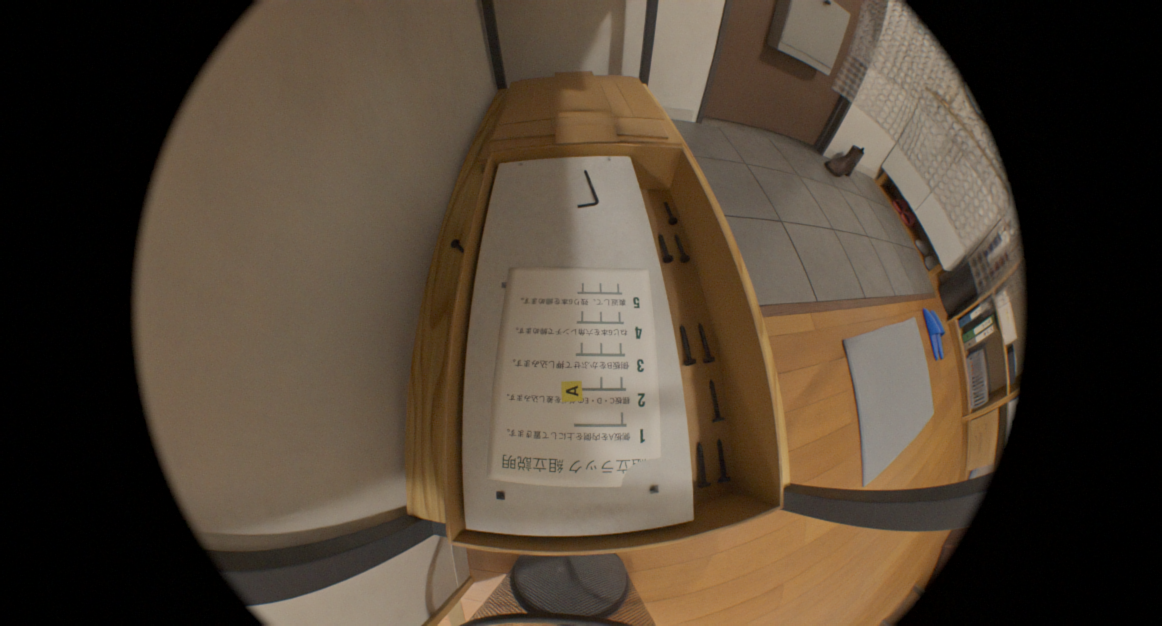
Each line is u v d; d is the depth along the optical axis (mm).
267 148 86
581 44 651
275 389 114
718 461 259
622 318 257
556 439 211
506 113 496
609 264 283
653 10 446
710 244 319
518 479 196
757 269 610
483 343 248
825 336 525
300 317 152
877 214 777
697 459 262
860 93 514
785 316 553
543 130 456
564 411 221
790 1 291
